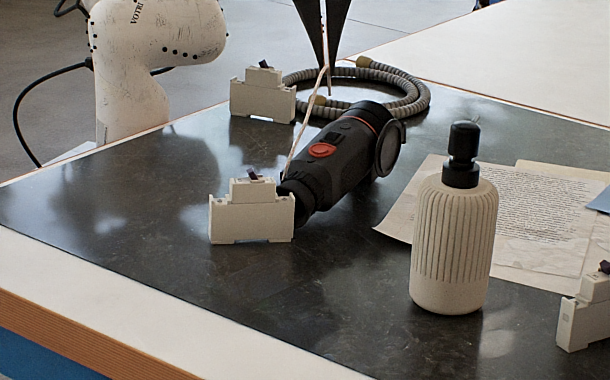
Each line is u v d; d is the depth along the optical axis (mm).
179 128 1573
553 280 1233
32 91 4299
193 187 1400
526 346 1108
